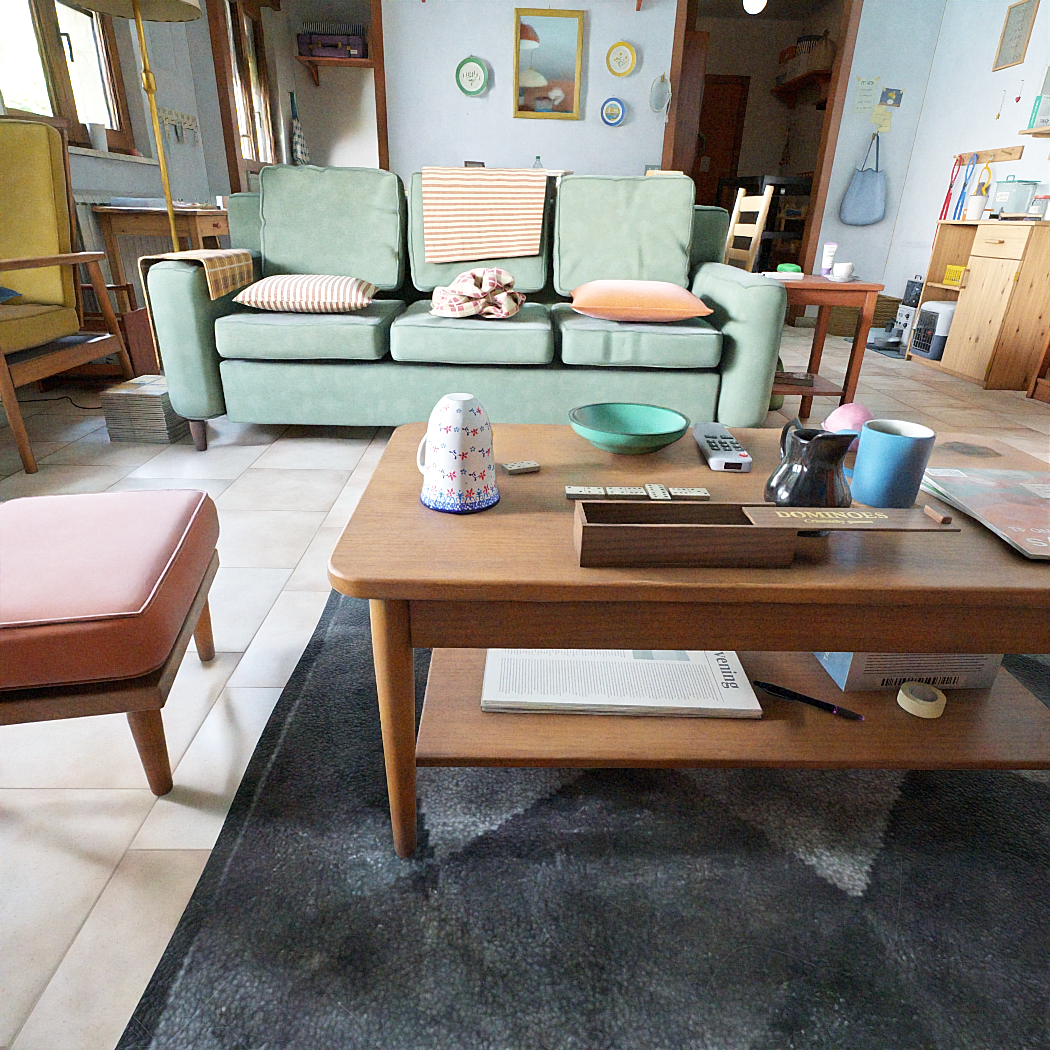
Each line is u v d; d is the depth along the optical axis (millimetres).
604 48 4620
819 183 4982
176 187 4432
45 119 2267
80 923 782
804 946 775
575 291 2318
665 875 854
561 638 740
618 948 767
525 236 2442
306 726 1082
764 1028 695
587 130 4817
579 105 4735
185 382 2129
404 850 859
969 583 679
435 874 846
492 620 729
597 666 969
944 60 4567
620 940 776
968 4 4336
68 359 2217
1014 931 799
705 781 999
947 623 743
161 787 945
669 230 2468
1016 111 3912
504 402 2209
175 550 950
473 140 4827
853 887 846
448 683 954
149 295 2084
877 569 701
